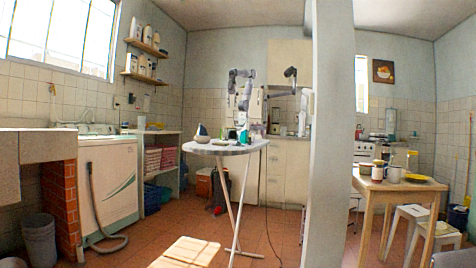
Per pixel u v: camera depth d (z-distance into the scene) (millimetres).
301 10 2948
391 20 2632
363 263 1017
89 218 1475
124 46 2386
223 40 3782
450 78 2351
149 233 1971
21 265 837
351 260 1655
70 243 1208
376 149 2606
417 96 2902
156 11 2958
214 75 3822
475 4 1459
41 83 1328
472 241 1344
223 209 2741
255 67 3633
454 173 2202
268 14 3190
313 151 1228
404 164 2488
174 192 3088
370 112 3137
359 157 2679
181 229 2172
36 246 969
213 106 3820
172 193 3097
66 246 1228
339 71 1148
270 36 3566
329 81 1163
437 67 2710
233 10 3141
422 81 2869
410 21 2480
